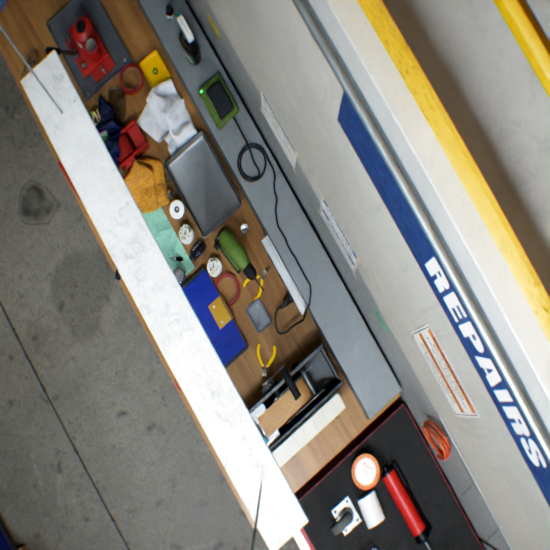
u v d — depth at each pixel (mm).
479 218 1813
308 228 3941
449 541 4022
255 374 4039
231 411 2586
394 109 1829
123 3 4160
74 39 4098
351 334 3909
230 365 4042
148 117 4106
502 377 2195
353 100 2117
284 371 3672
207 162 4101
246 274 3872
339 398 3724
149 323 2604
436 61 1836
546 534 2623
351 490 4041
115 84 4133
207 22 3825
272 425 3820
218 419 2584
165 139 4067
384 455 4051
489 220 1775
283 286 4065
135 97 4128
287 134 3390
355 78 1948
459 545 4020
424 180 1852
